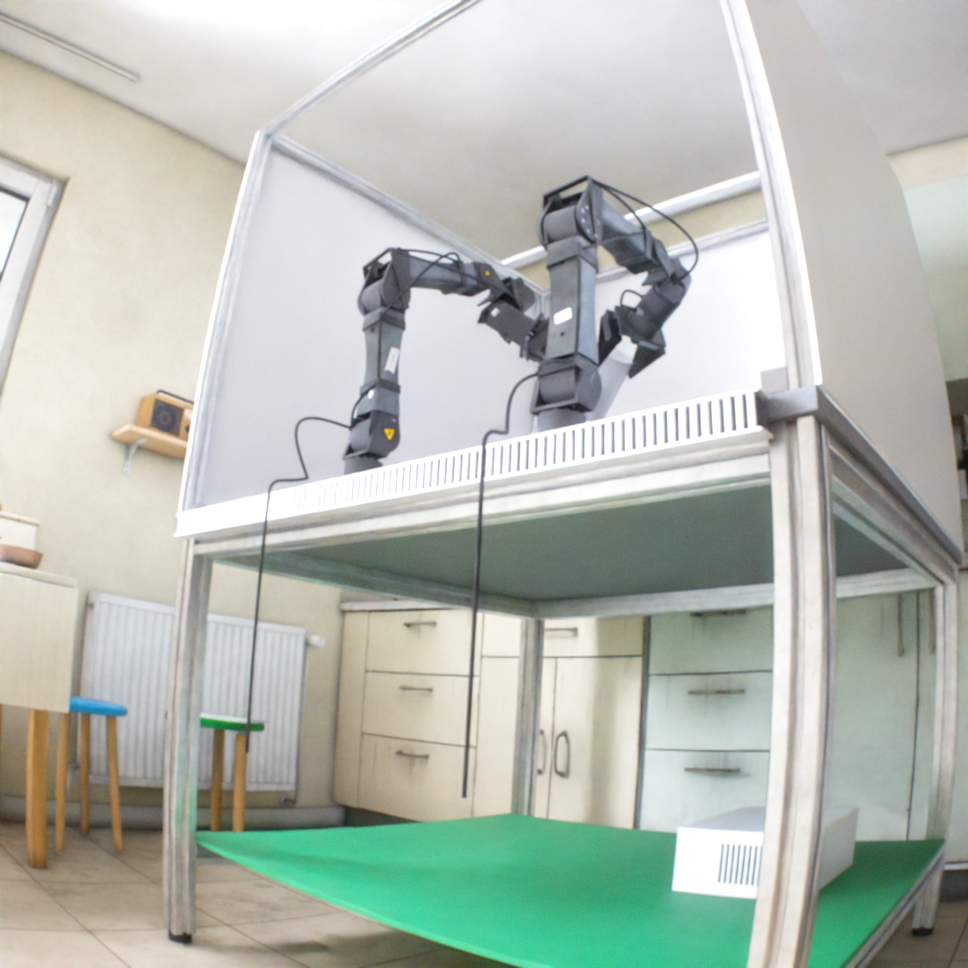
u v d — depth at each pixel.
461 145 2.837
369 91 2.543
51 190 2.319
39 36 2.089
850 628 1.793
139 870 1.715
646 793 2.040
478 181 3.062
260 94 2.545
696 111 2.519
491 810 2.368
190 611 1.426
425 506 1.060
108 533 2.360
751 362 1.978
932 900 1.240
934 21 1.825
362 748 2.811
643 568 1.592
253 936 1.368
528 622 2.206
